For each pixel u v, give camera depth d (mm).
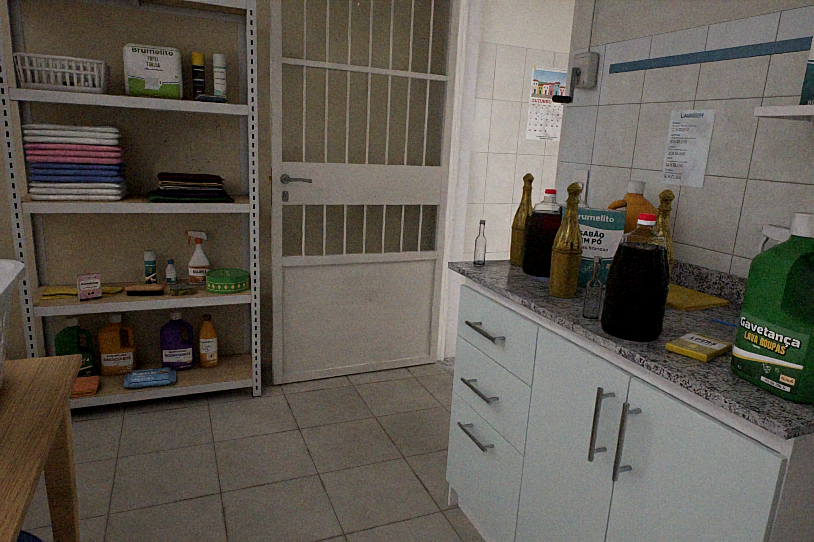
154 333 2742
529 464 1459
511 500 1548
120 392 2434
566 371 1302
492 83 3153
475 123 3169
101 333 2534
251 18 2277
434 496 2002
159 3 2405
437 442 2361
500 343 1564
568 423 1304
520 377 1480
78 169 2220
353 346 2958
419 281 3039
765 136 1370
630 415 1122
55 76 2282
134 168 2538
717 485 945
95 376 2505
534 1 3137
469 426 1730
